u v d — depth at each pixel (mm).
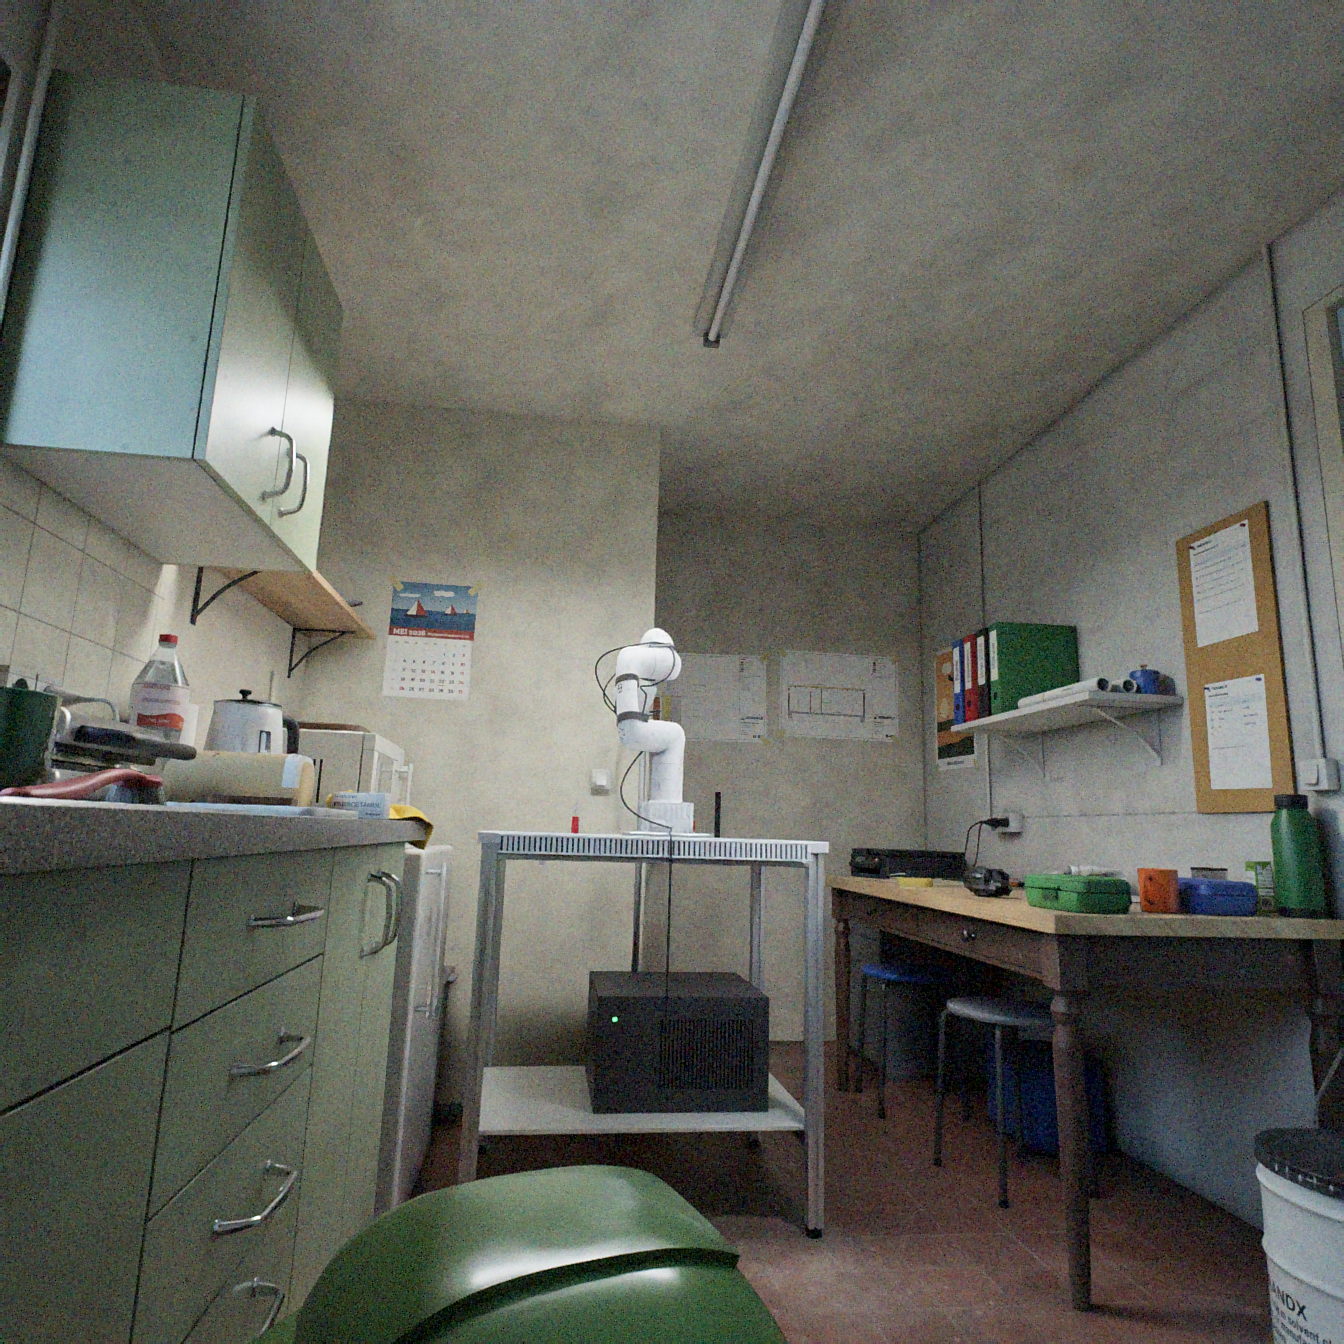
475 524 3166
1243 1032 2164
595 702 3105
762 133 1861
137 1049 681
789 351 2784
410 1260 562
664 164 2021
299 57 1769
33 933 536
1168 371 2575
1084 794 2872
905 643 4263
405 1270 553
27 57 1365
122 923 646
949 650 3941
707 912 3905
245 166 1429
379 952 1626
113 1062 644
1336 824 1938
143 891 676
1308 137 1886
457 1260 548
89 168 1393
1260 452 2211
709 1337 511
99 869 609
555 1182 657
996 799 3447
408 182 2104
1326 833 1961
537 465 3238
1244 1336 1622
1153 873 1926
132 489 1466
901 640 4263
